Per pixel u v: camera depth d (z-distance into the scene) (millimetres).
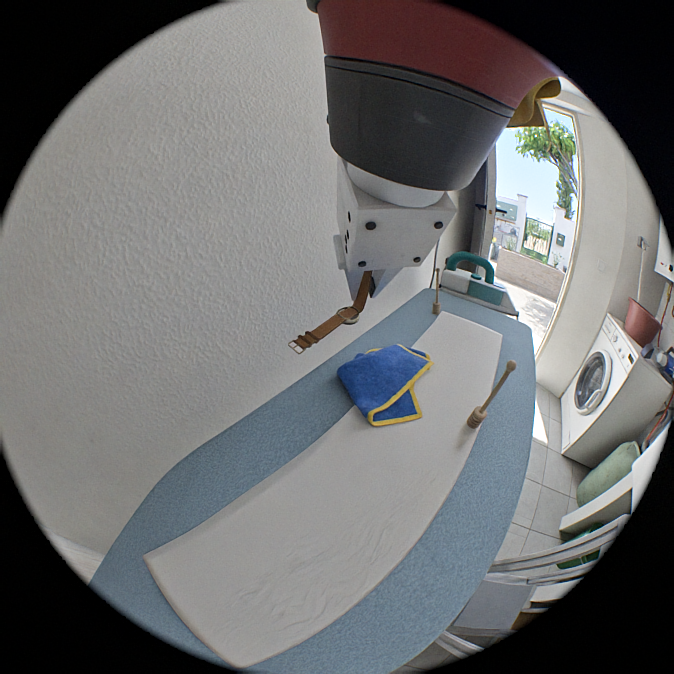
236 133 142
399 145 55
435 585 79
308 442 235
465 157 52
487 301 528
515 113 117
